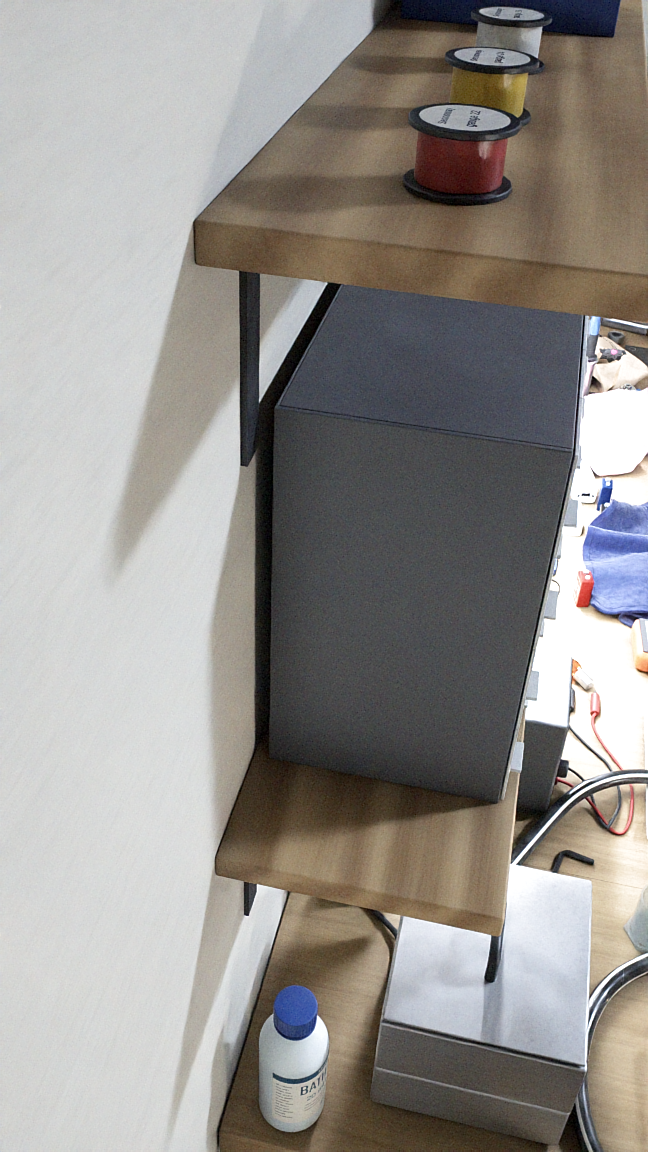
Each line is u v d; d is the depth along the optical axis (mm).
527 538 607
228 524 586
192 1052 736
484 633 655
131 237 379
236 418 565
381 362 642
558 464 574
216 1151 912
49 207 313
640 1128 907
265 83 512
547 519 596
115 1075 548
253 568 668
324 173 495
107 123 342
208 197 456
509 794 750
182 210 427
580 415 605
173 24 384
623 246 436
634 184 500
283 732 748
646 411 1740
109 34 333
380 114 578
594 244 436
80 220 335
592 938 1051
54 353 333
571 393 620
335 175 493
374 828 722
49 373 331
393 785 752
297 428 597
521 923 902
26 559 338
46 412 334
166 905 593
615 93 635
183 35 395
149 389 424
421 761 734
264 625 733
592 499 1657
